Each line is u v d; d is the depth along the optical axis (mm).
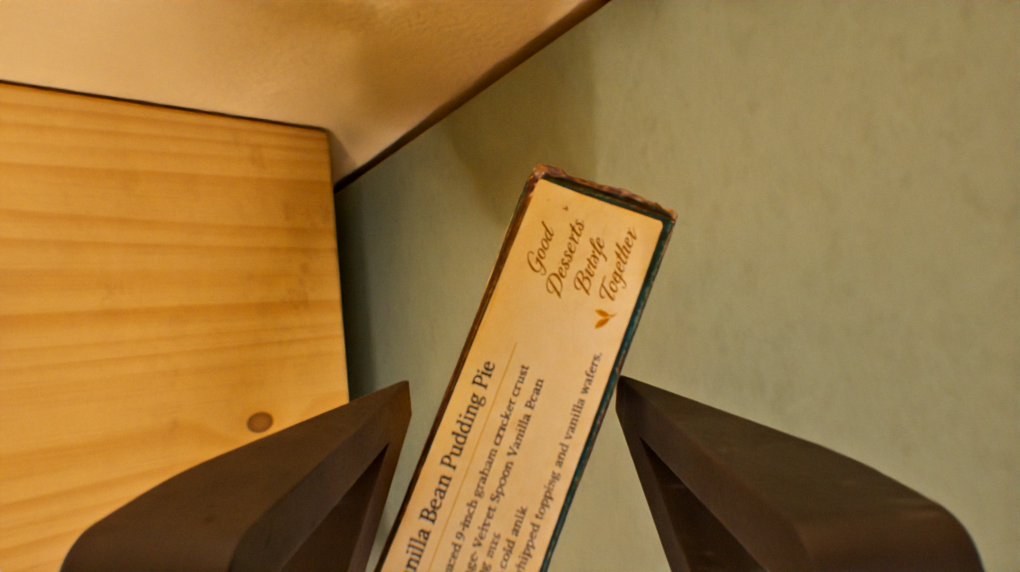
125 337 281
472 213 317
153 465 280
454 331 334
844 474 81
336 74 296
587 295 127
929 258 154
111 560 67
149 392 284
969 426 148
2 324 255
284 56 274
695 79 207
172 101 307
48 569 253
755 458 88
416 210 365
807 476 81
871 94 164
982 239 145
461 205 325
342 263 459
